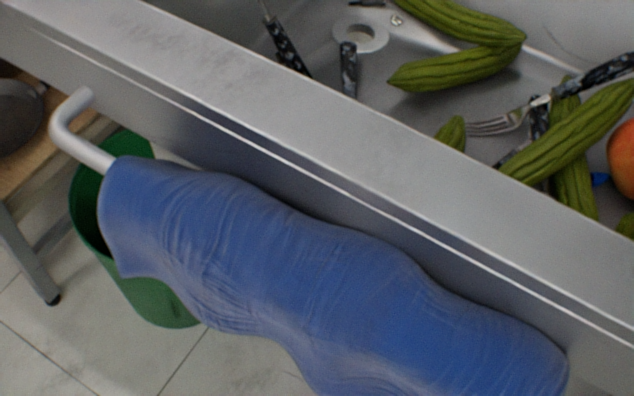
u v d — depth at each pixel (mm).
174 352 1065
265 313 286
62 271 1134
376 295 265
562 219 262
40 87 1081
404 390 292
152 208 291
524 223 258
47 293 1043
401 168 269
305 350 299
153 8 321
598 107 488
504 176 274
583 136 484
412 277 271
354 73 572
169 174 301
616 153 499
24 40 334
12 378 1001
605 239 258
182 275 306
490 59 583
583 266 248
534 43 637
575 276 245
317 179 277
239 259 279
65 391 1000
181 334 1087
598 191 536
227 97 285
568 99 545
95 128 1086
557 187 511
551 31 616
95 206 960
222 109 280
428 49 628
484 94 596
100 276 1137
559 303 247
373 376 293
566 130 486
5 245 889
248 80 293
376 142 277
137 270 343
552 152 484
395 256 277
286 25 628
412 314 261
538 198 267
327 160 268
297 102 287
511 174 489
